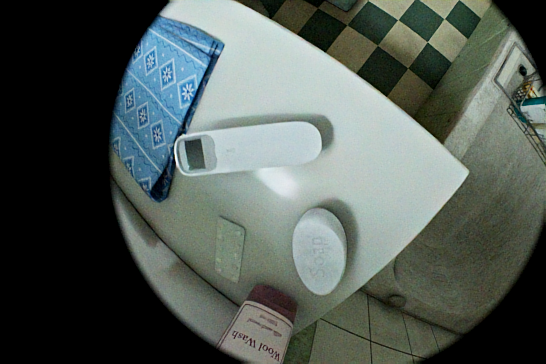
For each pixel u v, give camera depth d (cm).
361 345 29.8
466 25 80.0
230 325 14.1
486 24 59.2
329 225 15.4
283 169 18.2
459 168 16.5
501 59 34.1
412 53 86.5
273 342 14.1
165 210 21.0
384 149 17.0
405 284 49.3
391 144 16.8
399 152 16.9
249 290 21.5
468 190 79.3
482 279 54.3
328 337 28.4
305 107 17.1
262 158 15.1
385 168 17.2
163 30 16.0
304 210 18.6
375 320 38.8
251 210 19.3
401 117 16.4
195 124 18.4
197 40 16.2
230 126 18.1
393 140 16.8
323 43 90.1
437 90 74.0
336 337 29.2
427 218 17.6
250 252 20.3
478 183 78.3
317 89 16.7
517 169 70.2
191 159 14.3
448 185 16.9
